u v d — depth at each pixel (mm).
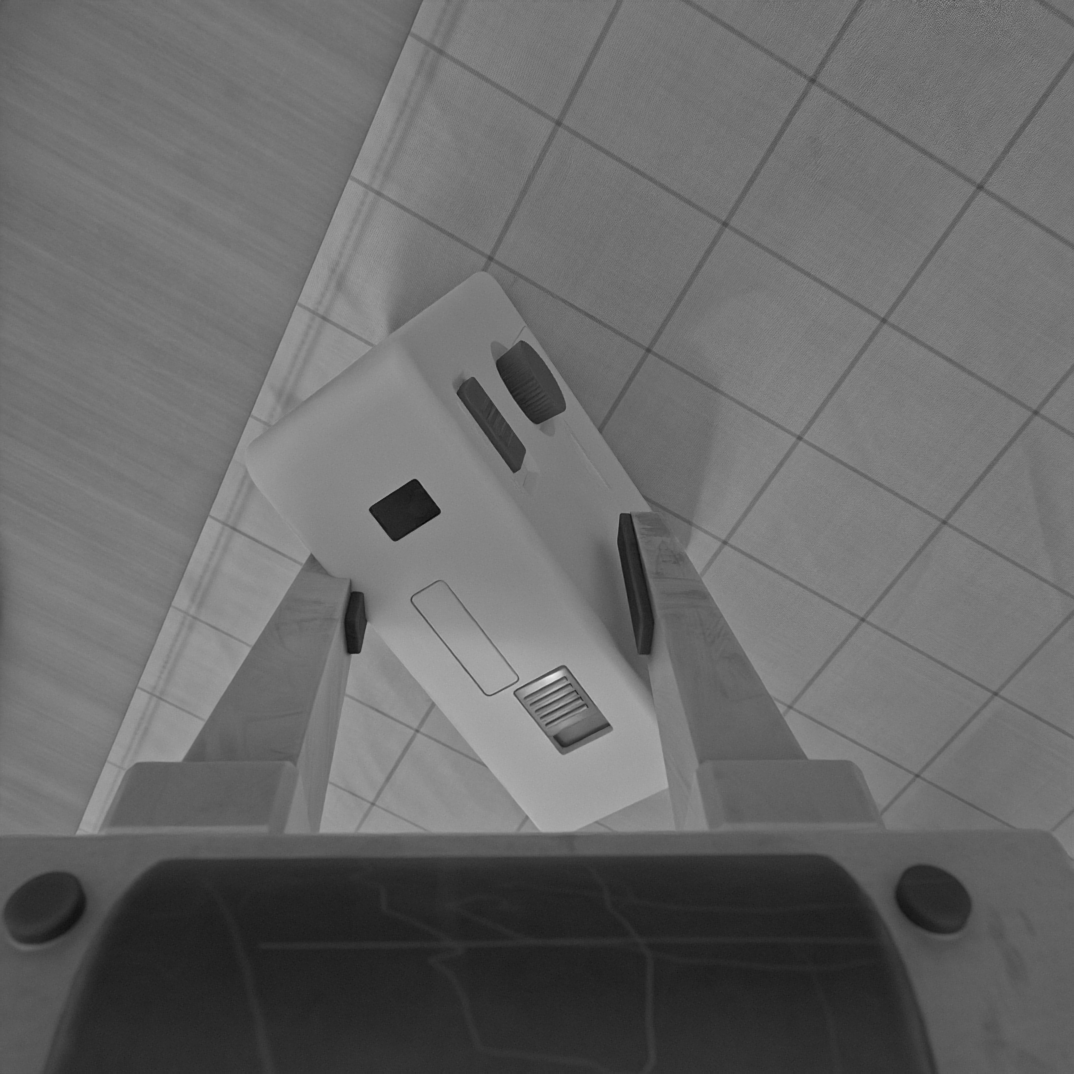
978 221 191
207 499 238
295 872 66
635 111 190
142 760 276
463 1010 55
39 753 281
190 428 231
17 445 238
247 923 60
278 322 217
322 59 193
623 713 146
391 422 130
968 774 247
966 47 179
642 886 64
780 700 244
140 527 244
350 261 208
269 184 204
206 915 60
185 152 203
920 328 201
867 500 219
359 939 59
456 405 135
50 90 201
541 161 195
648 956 58
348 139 199
